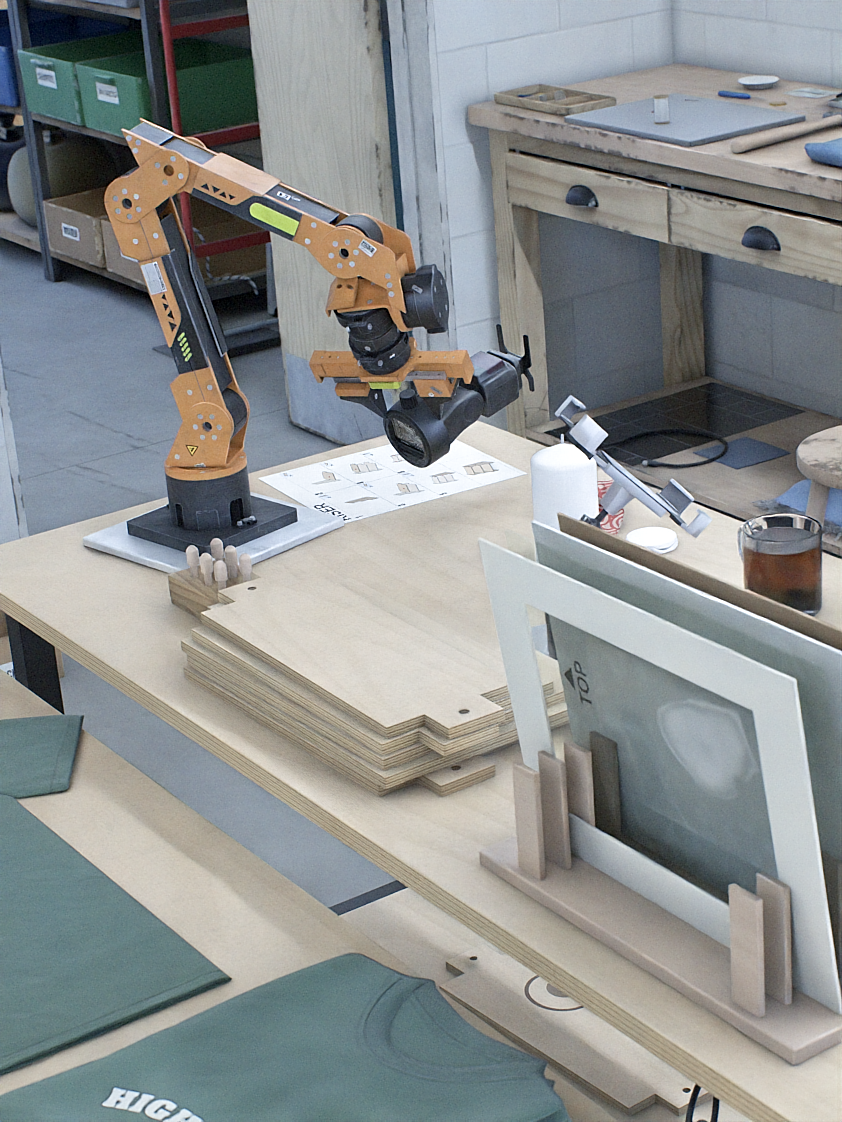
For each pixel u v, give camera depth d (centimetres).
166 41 612.5
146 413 609.3
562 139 473.6
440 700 207.3
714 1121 203.6
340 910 307.7
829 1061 161.9
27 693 249.3
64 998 190.9
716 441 501.7
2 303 725.7
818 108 468.6
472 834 196.2
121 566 260.2
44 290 737.0
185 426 258.7
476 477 278.8
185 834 216.9
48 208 727.5
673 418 517.8
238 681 222.0
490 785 204.3
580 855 187.9
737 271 531.9
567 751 186.5
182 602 246.3
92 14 771.3
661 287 539.0
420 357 256.2
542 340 515.0
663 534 253.9
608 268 537.0
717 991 168.6
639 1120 256.9
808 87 489.7
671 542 252.2
